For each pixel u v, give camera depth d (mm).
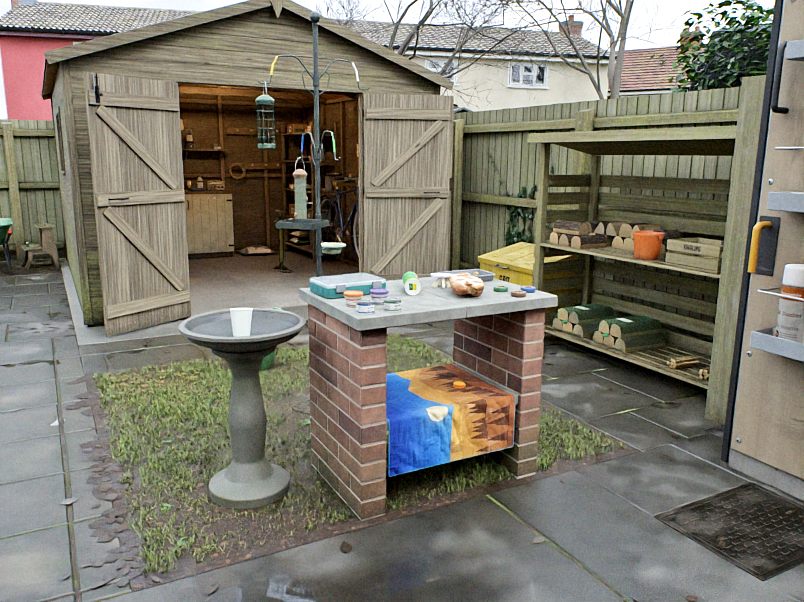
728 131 3388
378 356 2407
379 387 2433
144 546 2288
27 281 7115
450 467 2956
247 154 9121
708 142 3797
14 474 2848
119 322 4996
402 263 6295
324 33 5693
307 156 9483
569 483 2820
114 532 2414
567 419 3514
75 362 4380
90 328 5218
